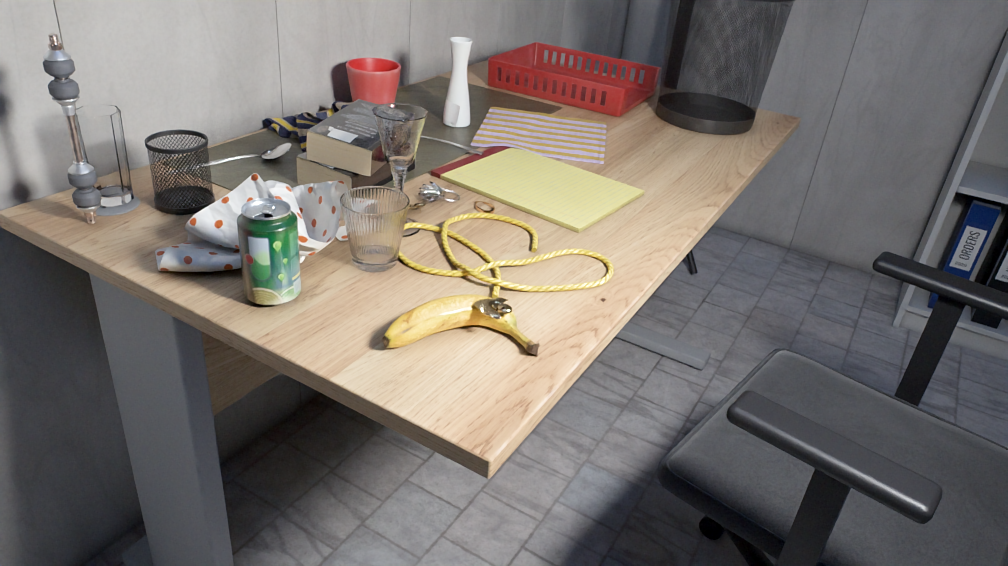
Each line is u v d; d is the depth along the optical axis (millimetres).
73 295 1168
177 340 965
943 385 2104
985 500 1058
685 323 2275
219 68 1269
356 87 1437
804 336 2268
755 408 867
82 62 1062
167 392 1032
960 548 980
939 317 1230
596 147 1432
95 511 1347
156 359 1012
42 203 1035
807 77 2533
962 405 2028
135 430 1135
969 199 2290
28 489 1212
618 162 1375
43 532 1264
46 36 1007
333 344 806
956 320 1214
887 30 2357
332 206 945
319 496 1556
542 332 861
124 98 1135
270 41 1346
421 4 1688
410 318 808
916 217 2525
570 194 1204
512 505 1579
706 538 1546
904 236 2569
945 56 2304
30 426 1178
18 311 1099
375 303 884
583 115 1611
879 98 2444
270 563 1403
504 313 843
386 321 853
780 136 1600
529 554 1472
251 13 1289
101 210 1028
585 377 1993
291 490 1563
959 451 1145
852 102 2491
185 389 1005
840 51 2450
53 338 1162
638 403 1916
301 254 900
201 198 1048
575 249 1035
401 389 749
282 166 1217
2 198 1026
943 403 2029
